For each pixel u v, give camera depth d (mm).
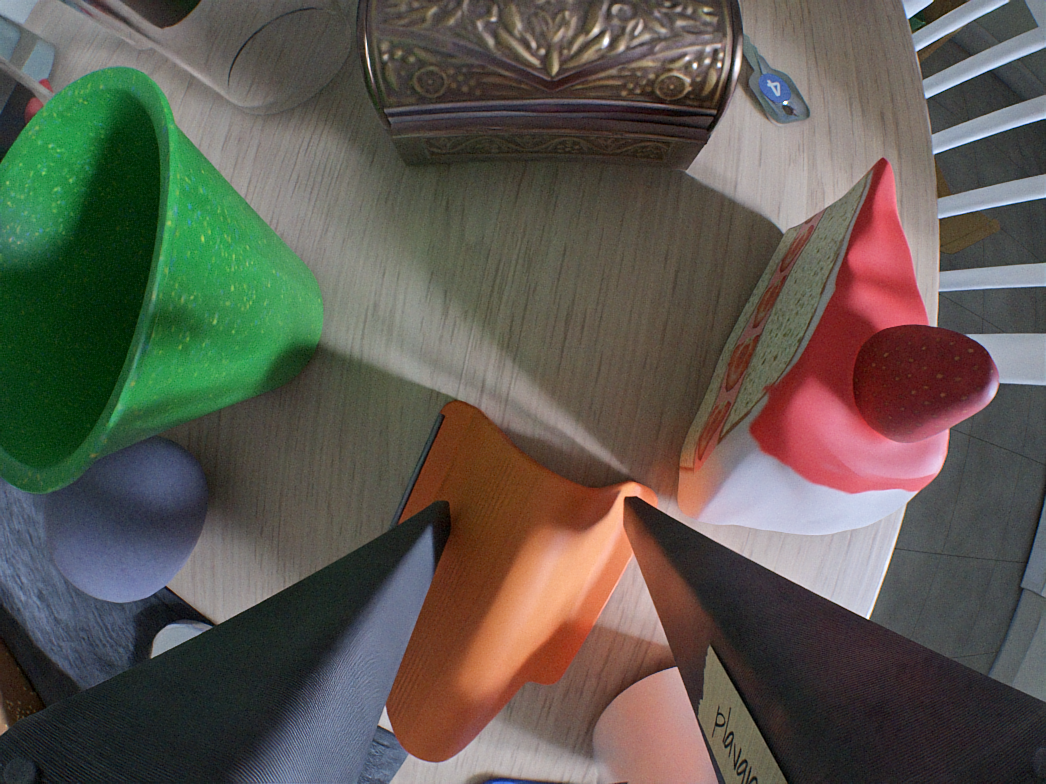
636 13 96
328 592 66
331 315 161
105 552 112
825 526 128
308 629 54
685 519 161
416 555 91
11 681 160
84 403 93
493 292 159
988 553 882
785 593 59
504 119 125
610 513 131
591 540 121
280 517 165
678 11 94
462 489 133
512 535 100
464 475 138
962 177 837
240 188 160
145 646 169
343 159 158
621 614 163
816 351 92
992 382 58
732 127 153
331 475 164
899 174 151
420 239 159
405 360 161
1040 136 800
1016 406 861
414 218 159
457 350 160
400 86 112
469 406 158
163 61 158
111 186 89
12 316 75
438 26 99
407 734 104
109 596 120
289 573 166
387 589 72
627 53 103
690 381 158
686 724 123
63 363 92
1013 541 877
